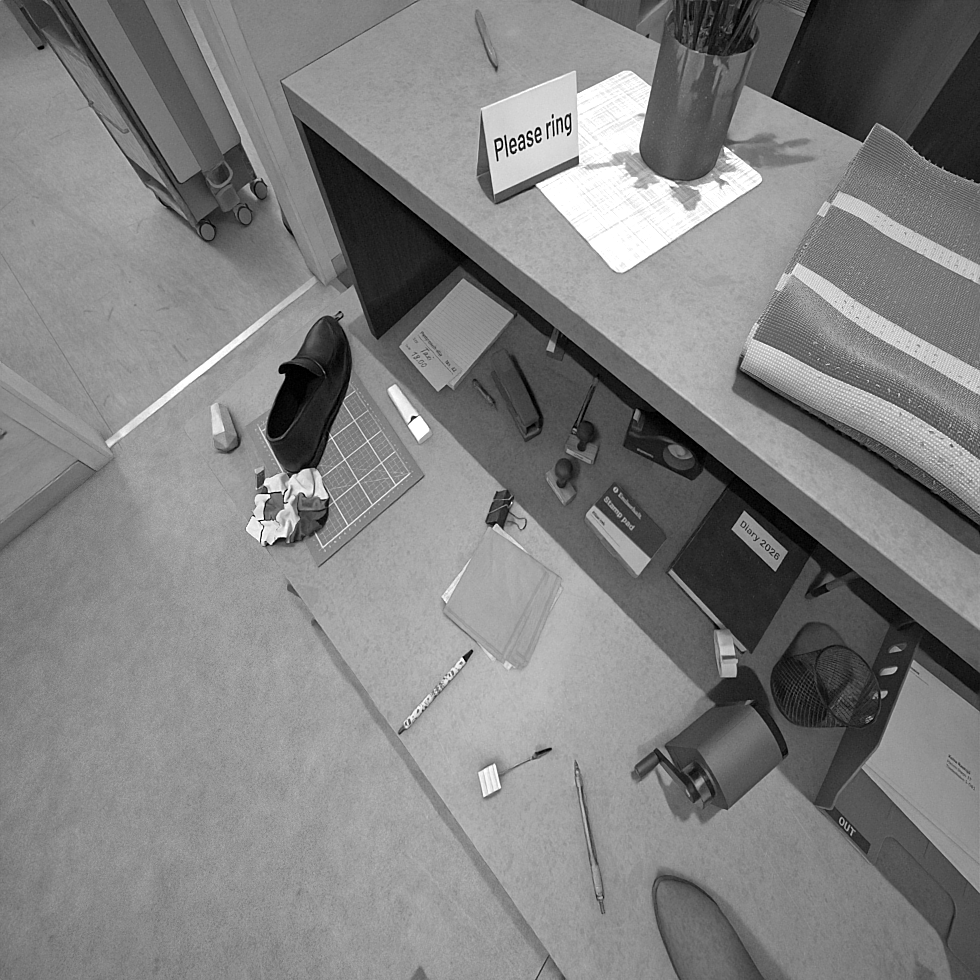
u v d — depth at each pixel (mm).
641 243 394
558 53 528
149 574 1423
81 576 1422
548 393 778
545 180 430
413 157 449
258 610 1376
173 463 1584
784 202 417
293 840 1143
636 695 585
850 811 529
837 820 525
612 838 524
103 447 1565
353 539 673
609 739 565
